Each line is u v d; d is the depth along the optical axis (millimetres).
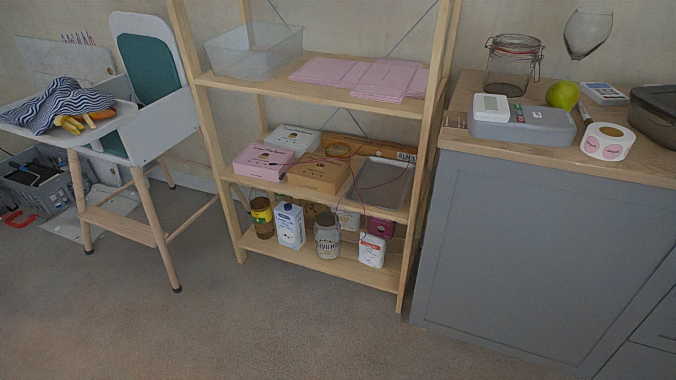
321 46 1238
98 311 1375
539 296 945
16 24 1713
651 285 804
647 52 934
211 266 1540
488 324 1078
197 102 1099
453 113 866
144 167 1895
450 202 867
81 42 1629
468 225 893
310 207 1530
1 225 1751
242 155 1272
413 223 1073
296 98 967
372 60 1161
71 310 1380
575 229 796
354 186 1179
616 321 896
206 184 1891
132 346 1265
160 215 1795
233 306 1386
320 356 1231
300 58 1184
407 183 1204
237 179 1245
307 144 1325
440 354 1232
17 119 1060
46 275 1512
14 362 1225
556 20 963
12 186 1773
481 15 1018
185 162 1688
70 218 1768
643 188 690
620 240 774
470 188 831
